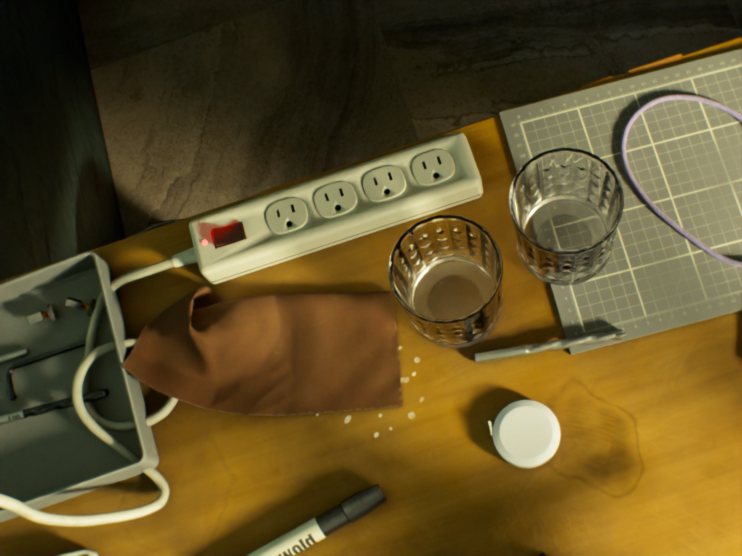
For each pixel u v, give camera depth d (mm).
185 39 1992
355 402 850
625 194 868
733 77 886
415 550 809
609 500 798
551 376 834
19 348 908
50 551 852
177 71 1973
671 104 887
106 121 1963
